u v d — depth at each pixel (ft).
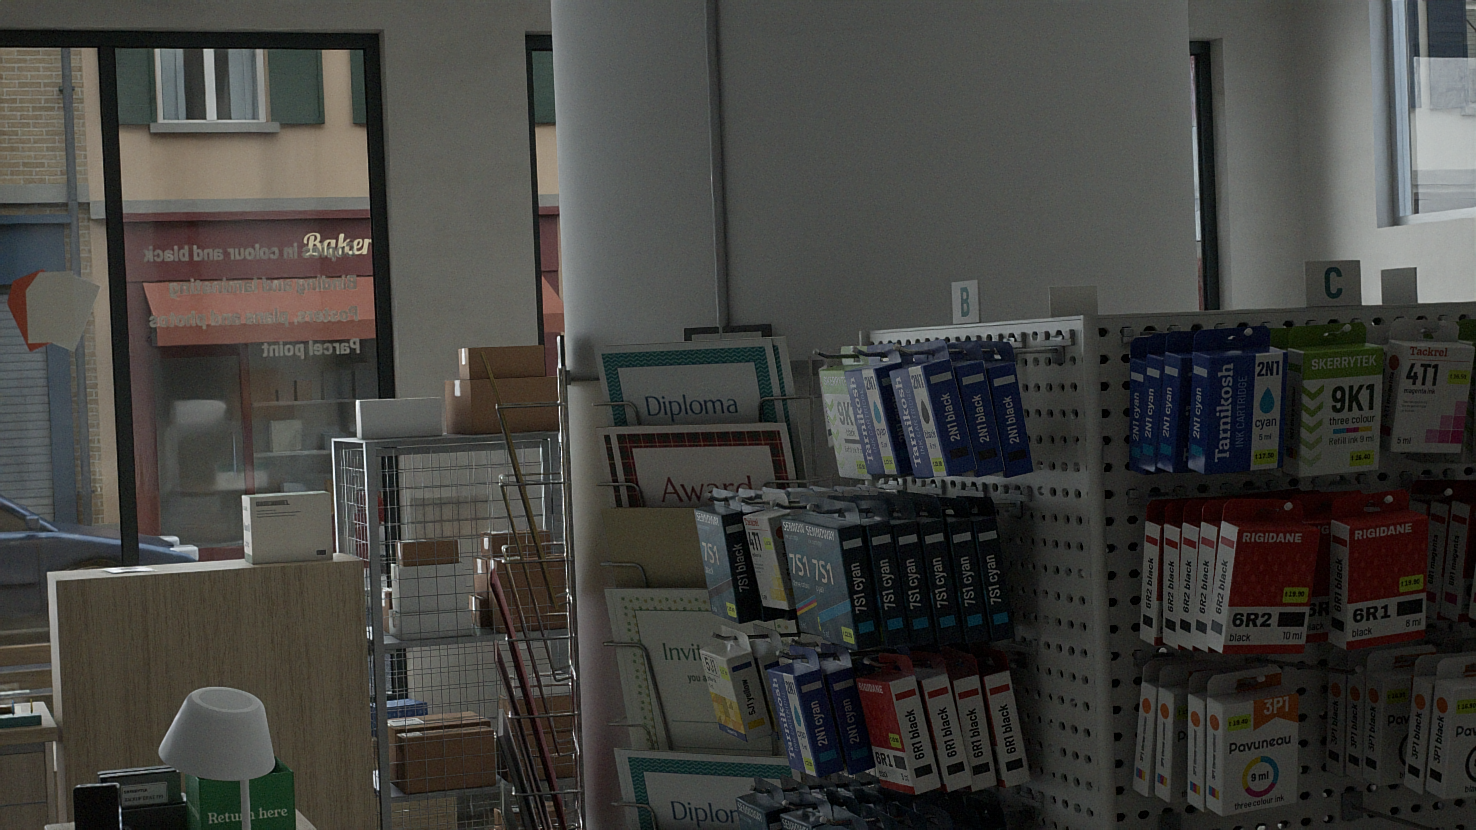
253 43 31.987
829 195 9.674
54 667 22.765
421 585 23.416
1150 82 10.194
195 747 13.126
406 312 32.365
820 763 7.335
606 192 10.279
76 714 22.110
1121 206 10.022
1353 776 6.977
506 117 32.824
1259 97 36.944
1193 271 10.630
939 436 6.772
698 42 9.858
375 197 32.571
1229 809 6.497
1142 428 6.743
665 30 9.953
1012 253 9.735
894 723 7.099
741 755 9.453
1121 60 10.033
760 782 7.826
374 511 23.055
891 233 9.654
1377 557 6.410
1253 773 6.503
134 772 15.688
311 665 22.856
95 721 22.169
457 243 32.601
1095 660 6.875
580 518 10.740
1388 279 8.251
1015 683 7.434
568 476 10.218
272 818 14.845
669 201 9.980
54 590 22.230
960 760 7.139
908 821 7.346
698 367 9.504
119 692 22.242
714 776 9.541
